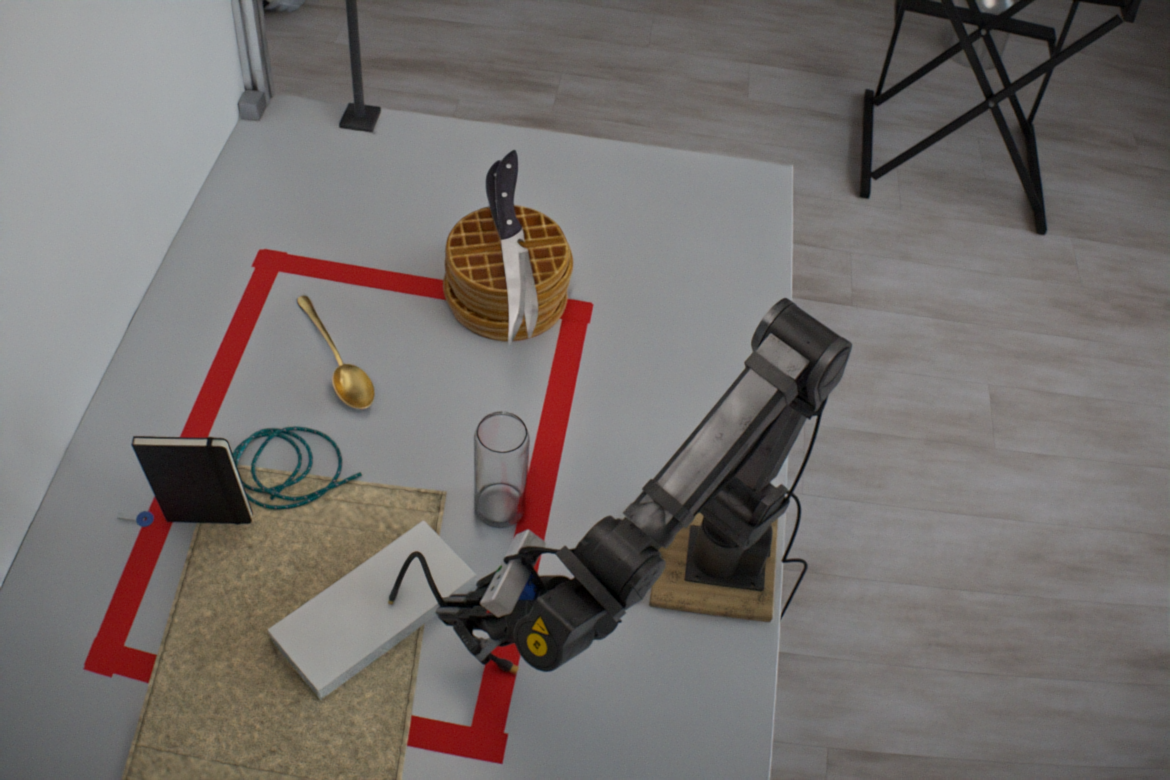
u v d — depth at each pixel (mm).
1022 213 3031
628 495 1439
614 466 1471
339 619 1259
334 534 1374
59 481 1405
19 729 1151
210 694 1206
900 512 2330
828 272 2843
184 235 1743
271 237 1748
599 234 1781
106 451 1445
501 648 1277
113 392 1517
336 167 1871
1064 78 3514
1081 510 2327
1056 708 1984
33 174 1277
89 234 1446
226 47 1840
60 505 1379
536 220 1644
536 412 1530
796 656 2085
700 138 3203
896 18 3132
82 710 1179
